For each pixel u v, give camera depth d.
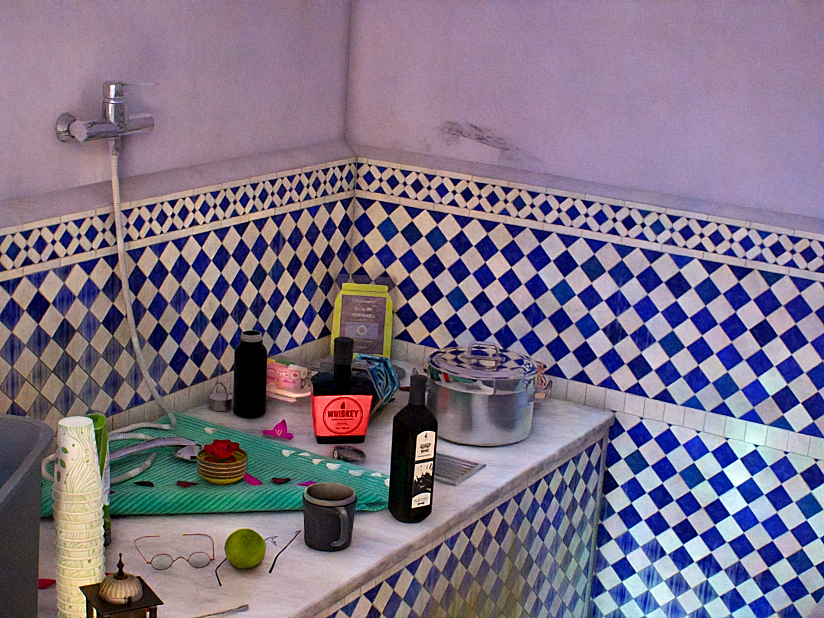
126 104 2.815
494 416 3.096
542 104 3.355
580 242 3.350
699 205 3.188
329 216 3.578
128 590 2.089
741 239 3.139
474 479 2.936
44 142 2.764
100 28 2.832
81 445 2.165
